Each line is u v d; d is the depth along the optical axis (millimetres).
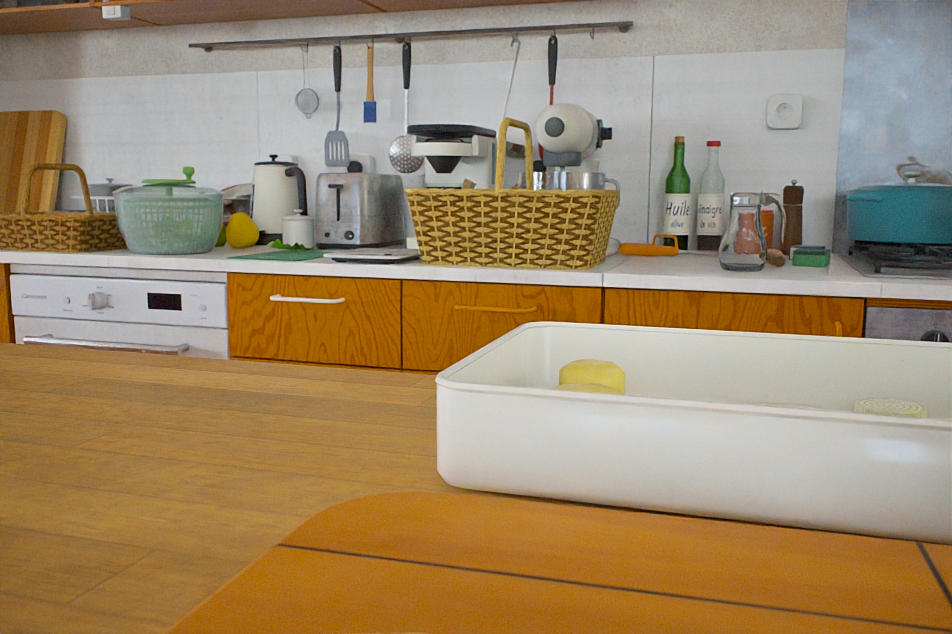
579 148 1979
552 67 2223
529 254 1685
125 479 362
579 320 1645
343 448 407
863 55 2068
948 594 220
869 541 253
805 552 245
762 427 308
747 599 217
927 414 445
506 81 2330
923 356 442
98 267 1981
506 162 2361
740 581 227
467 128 2071
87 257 1959
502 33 2328
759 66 2134
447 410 346
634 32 2225
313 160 2536
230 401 495
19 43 2809
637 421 322
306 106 2436
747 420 310
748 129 2162
